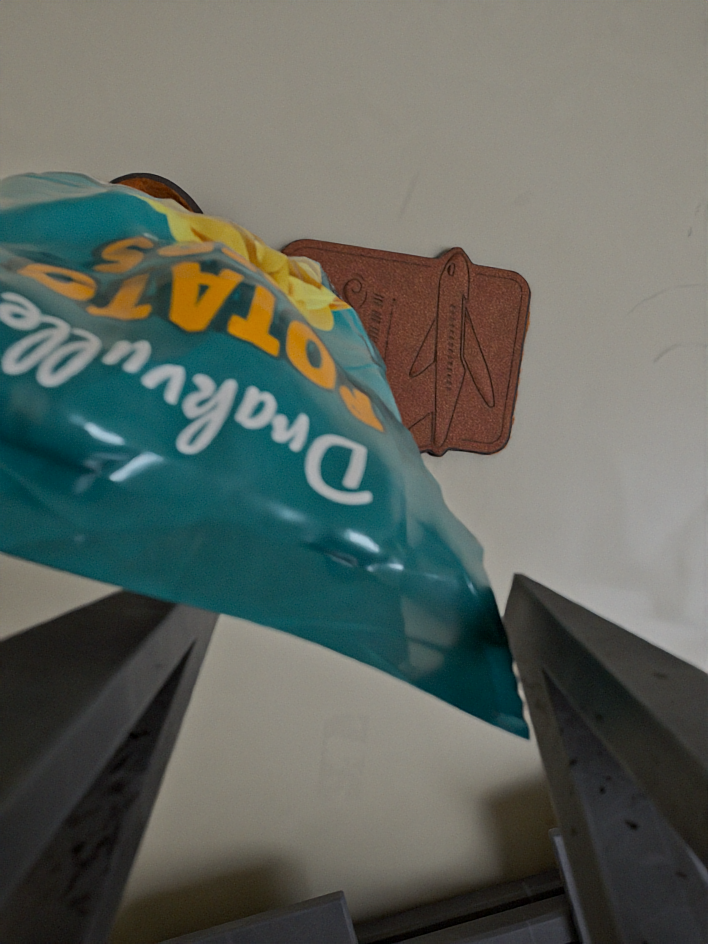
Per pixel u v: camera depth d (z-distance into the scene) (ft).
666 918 0.288
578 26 1.002
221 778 0.959
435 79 0.997
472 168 0.993
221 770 0.960
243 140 0.992
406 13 1.001
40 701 0.234
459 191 0.992
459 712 0.966
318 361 0.412
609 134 0.997
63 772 0.221
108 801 0.304
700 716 0.264
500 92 0.998
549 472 0.979
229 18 0.998
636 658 0.310
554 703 0.355
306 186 0.990
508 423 0.966
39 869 0.283
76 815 0.299
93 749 0.244
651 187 0.995
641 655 0.313
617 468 0.980
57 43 0.994
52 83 0.992
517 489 0.977
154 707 0.337
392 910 0.955
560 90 0.999
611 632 0.336
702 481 0.980
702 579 0.975
